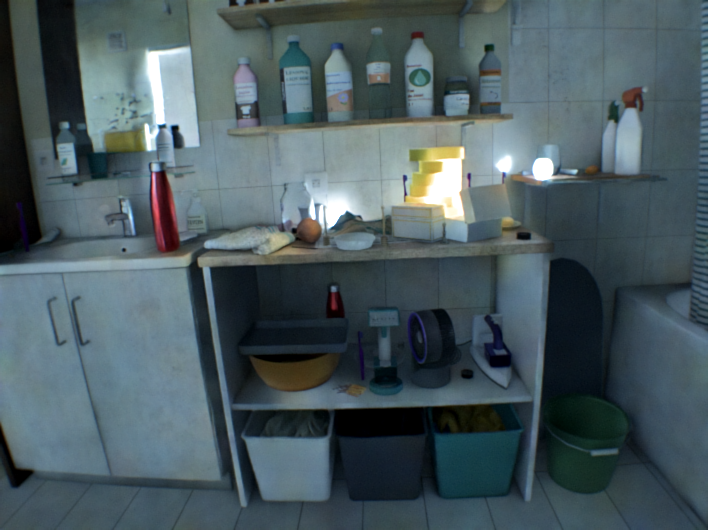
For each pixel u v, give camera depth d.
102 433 1.338
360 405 1.290
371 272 1.652
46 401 1.322
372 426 1.442
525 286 1.300
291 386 1.349
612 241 1.587
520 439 1.376
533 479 1.419
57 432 1.349
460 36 1.433
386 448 1.307
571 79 1.464
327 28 1.461
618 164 1.336
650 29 1.409
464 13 1.383
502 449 1.296
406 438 1.293
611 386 1.659
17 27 1.490
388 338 1.328
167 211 1.231
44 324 1.258
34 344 1.276
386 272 1.650
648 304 1.417
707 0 1.135
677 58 1.426
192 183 1.602
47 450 1.369
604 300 1.640
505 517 1.271
